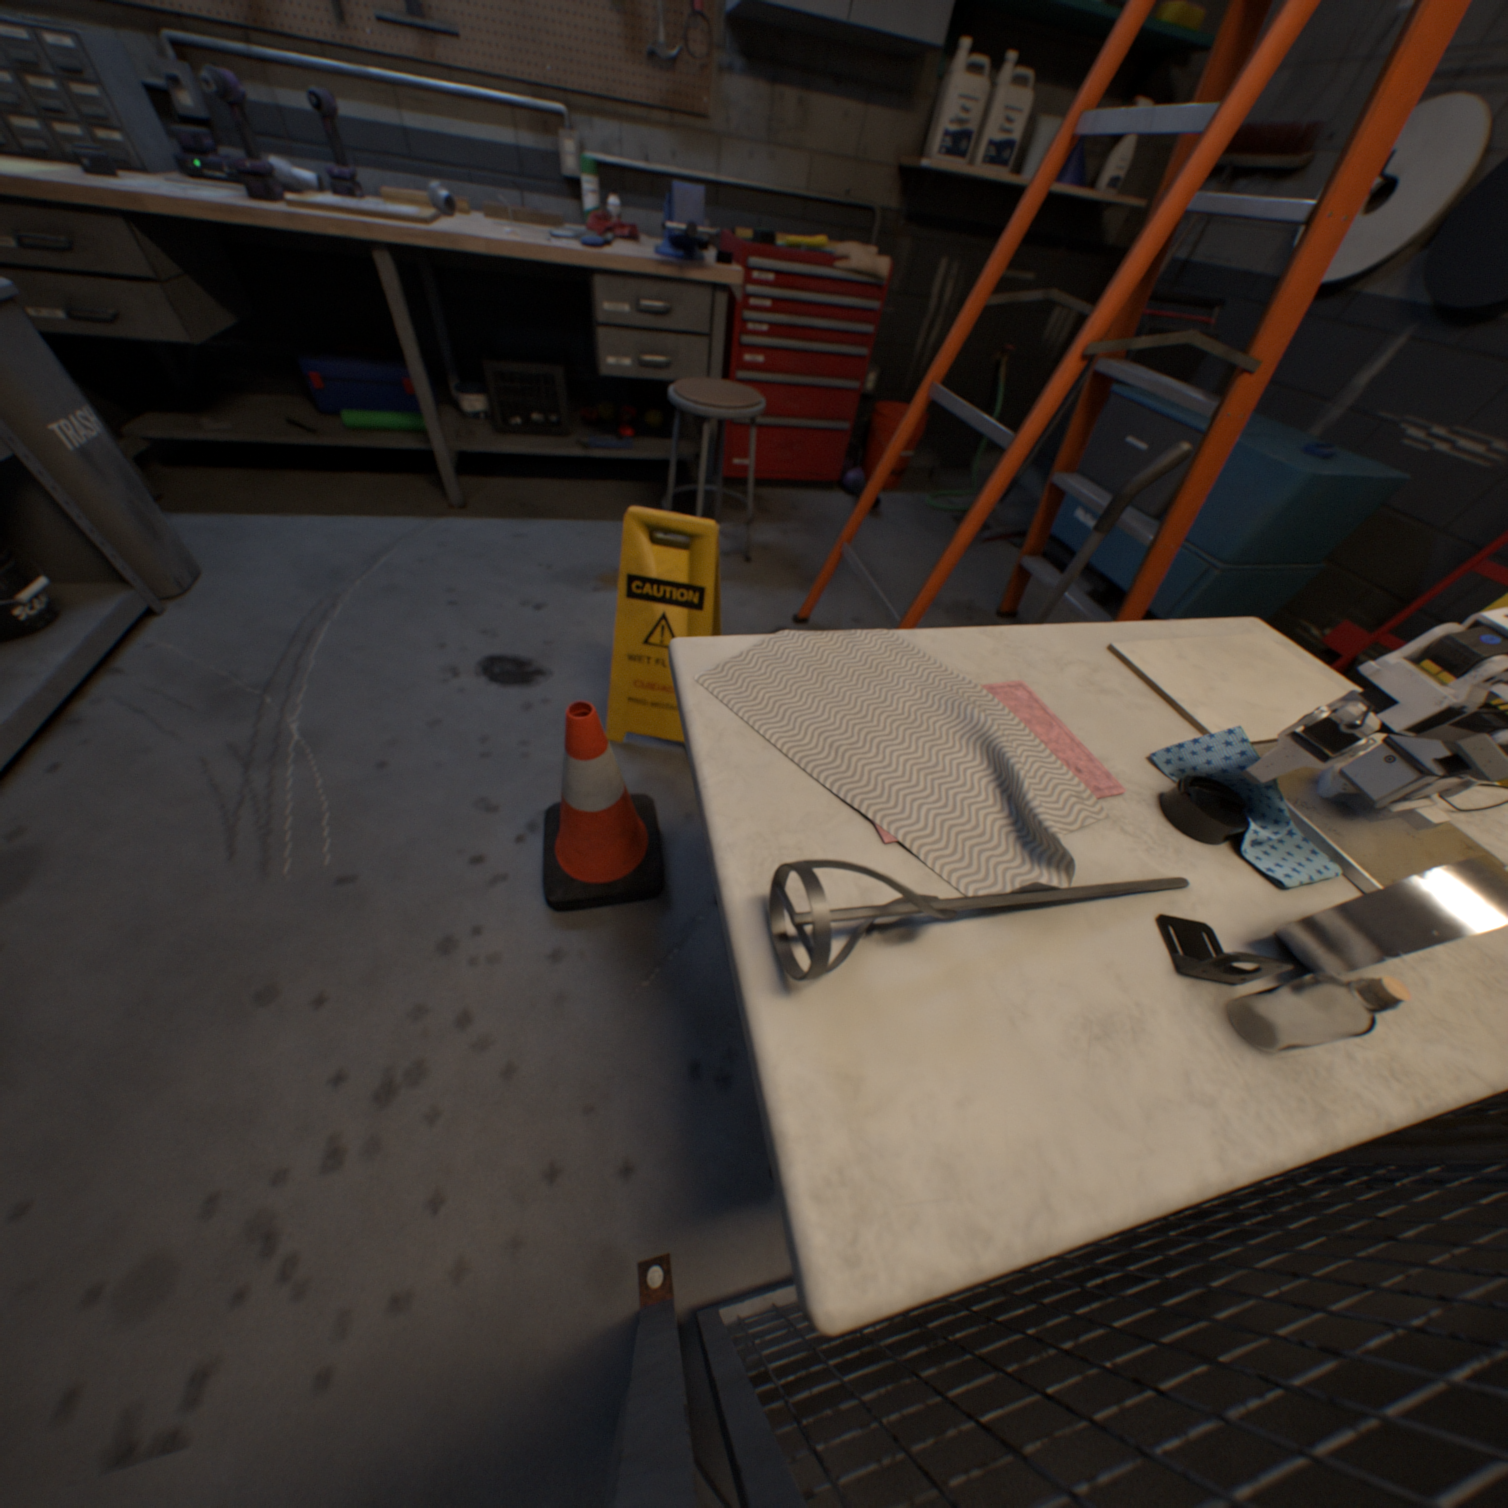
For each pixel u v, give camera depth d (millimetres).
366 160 1934
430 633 1696
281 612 1680
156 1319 699
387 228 1587
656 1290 766
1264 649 755
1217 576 1731
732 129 2061
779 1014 358
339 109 1836
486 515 2256
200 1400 660
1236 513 1660
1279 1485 715
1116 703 642
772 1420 702
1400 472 1602
